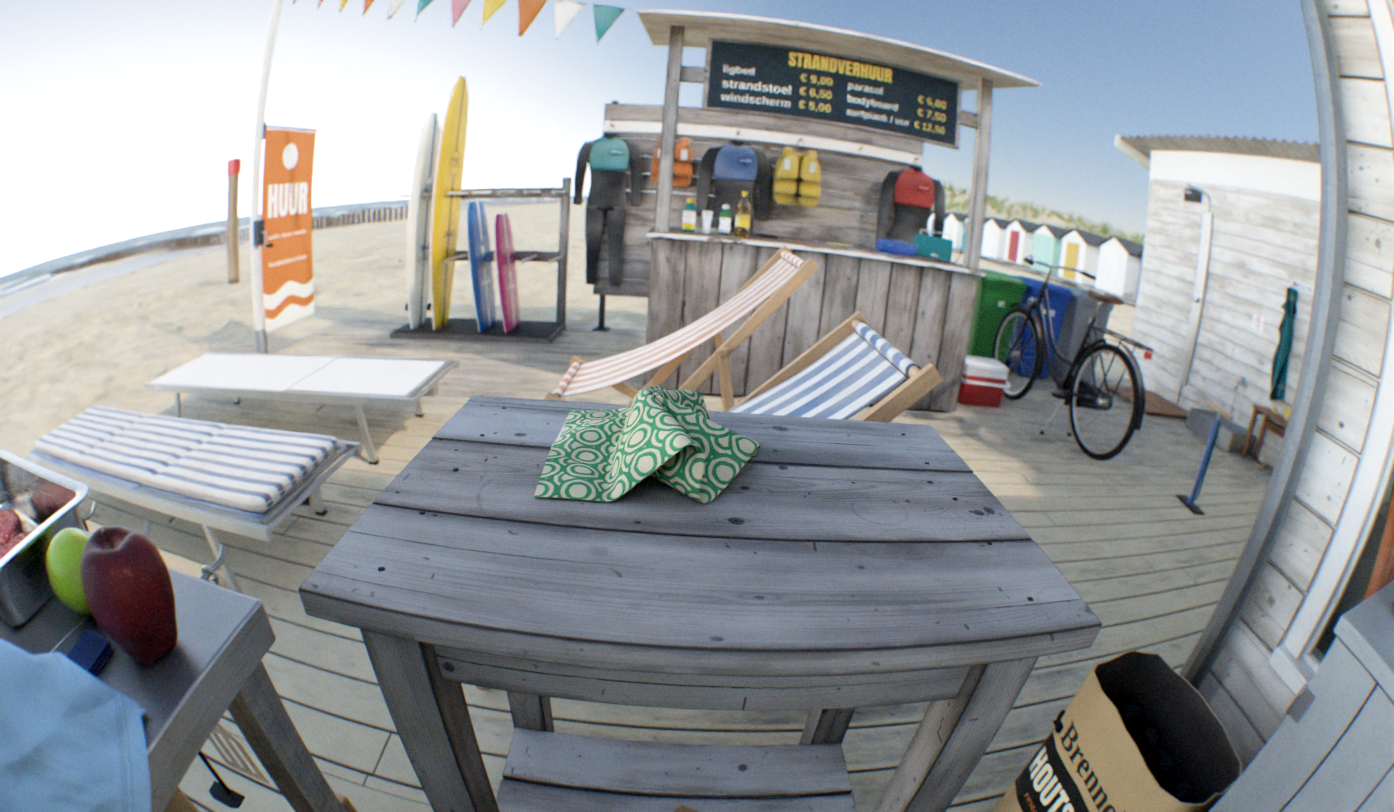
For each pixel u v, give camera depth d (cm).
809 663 41.1
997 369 377.5
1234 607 72.1
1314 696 27.8
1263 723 57.9
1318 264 53.2
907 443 80.4
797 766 94.8
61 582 20.7
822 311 342.7
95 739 13.4
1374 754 13.8
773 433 80.5
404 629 40.3
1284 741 29.9
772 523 58.2
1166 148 425.0
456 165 429.7
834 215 475.0
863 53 303.5
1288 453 62.9
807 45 308.0
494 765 109.7
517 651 40.7
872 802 106.0
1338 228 46.5
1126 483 273.7
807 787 89.9
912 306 341.3
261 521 131.7
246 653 30.1
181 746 20.5
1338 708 23.0
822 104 302.5
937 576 50.0
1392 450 40.4
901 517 60.5
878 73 294.7
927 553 53.7
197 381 229.2
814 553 53.3
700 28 289.0
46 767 8.5
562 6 263.7
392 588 42.2
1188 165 398.0
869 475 70.1
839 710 97.2
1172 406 433.2
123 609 20.3
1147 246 488.0
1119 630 156.5
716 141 454.0
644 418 64.1
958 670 49.1
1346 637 25.3
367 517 51.3
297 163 344.2
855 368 130.6
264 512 134.9
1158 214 461.8
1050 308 453.7
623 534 54.2
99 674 19.8
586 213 467.6
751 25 268.4
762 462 71.8
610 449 70.3
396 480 59.2
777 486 66.0
